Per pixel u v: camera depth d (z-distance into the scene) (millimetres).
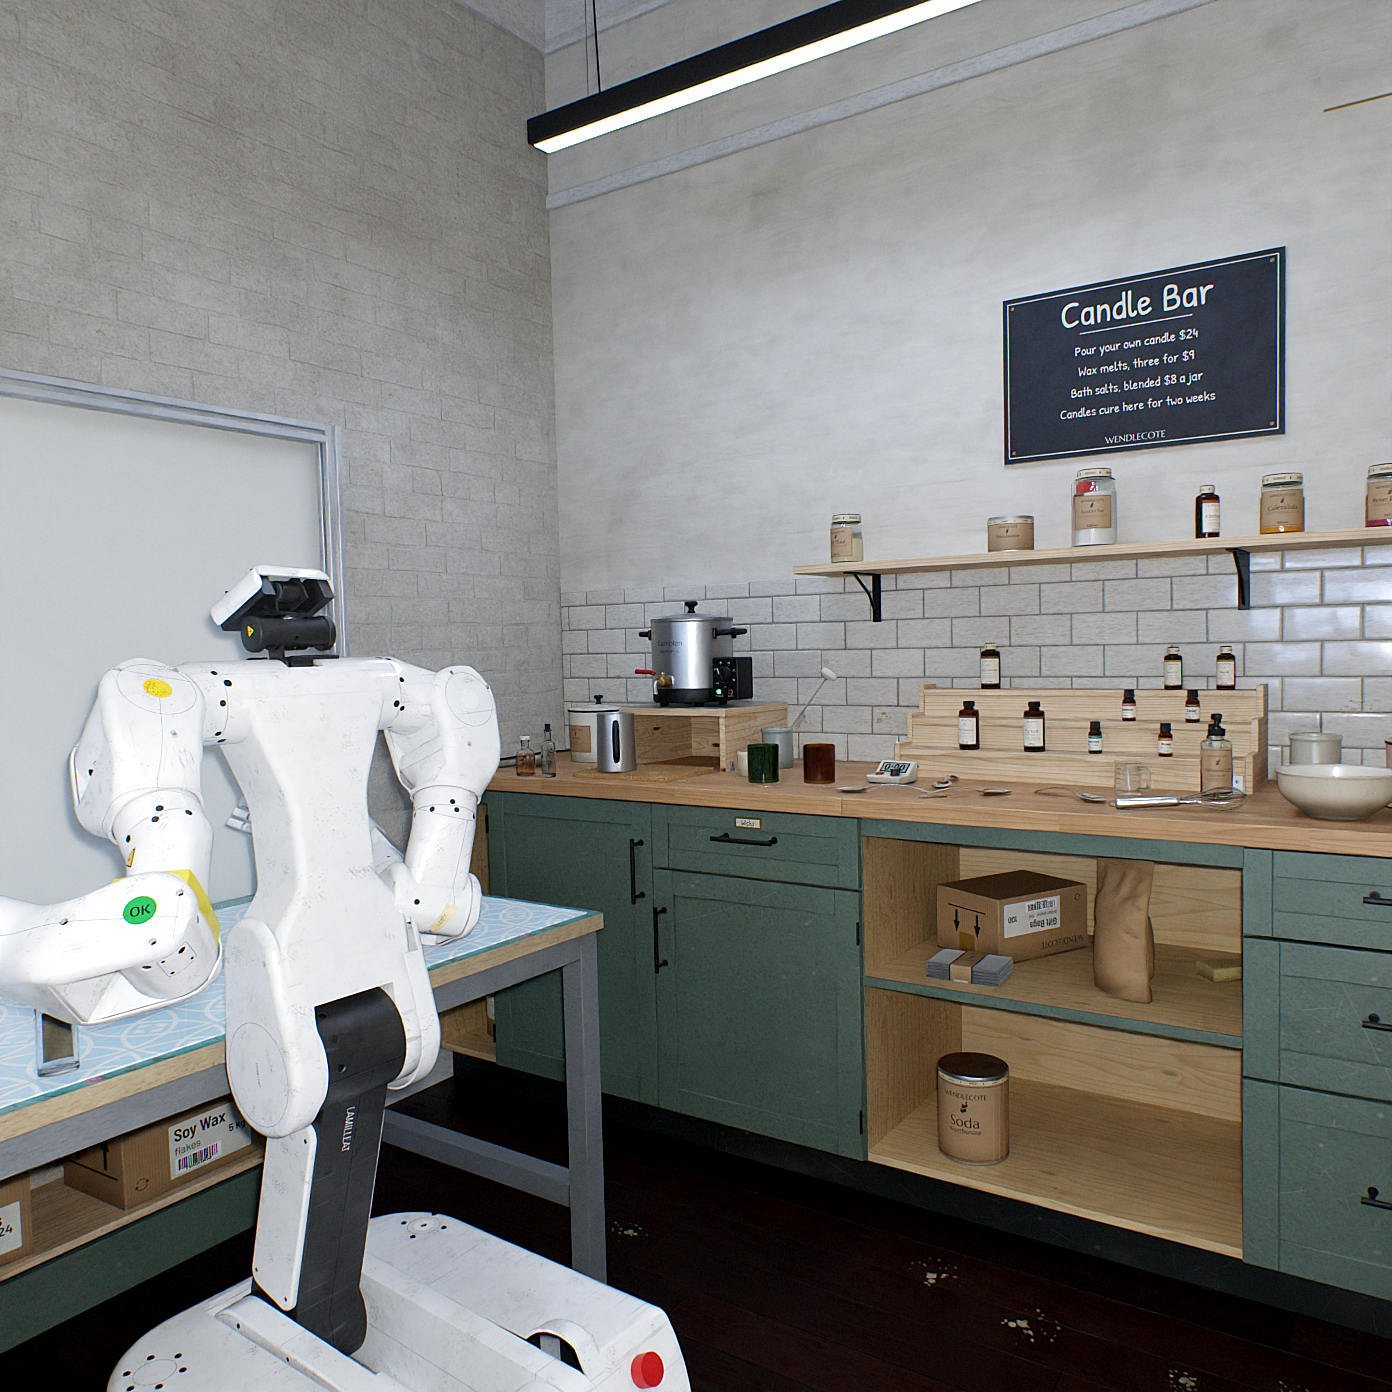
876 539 2975
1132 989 2191
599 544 3505
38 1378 1913
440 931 1505
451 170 3197
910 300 2884
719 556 3257
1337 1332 1950
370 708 1456
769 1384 1851
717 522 3254
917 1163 2365
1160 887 2594
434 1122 2906
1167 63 2511
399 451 3044
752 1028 2554
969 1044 2879
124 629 2082
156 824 1114
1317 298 2374
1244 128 2433
